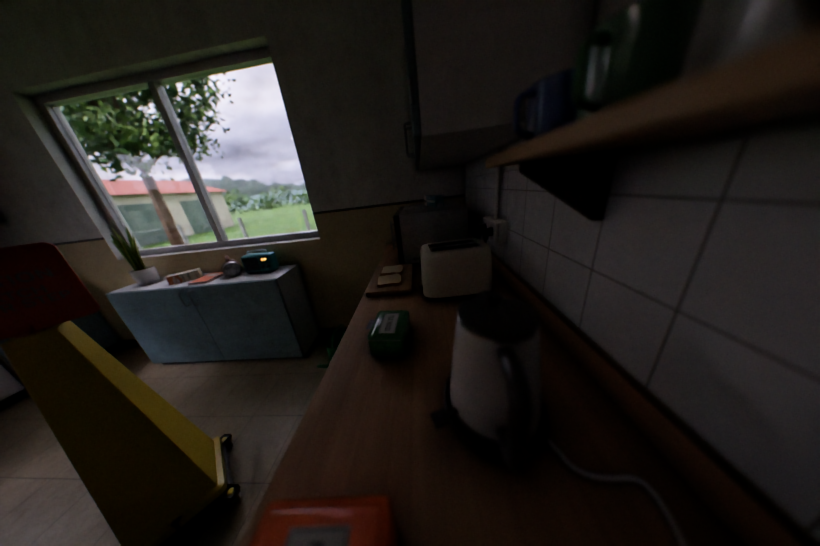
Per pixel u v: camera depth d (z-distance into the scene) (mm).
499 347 280
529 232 660
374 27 1225
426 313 716
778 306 203
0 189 1746
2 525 1010
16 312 610
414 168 1482
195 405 1512
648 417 324
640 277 331
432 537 262
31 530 980
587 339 452
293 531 224
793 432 201
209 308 1639
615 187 360
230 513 953
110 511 733
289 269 1686
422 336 610
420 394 442
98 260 1935
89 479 697
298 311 1743
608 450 320
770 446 216
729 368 241
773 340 208
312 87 1350
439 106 428
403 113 1368
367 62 1285
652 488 274
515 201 737
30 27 1333
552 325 556
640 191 320
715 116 113
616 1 334
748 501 225
